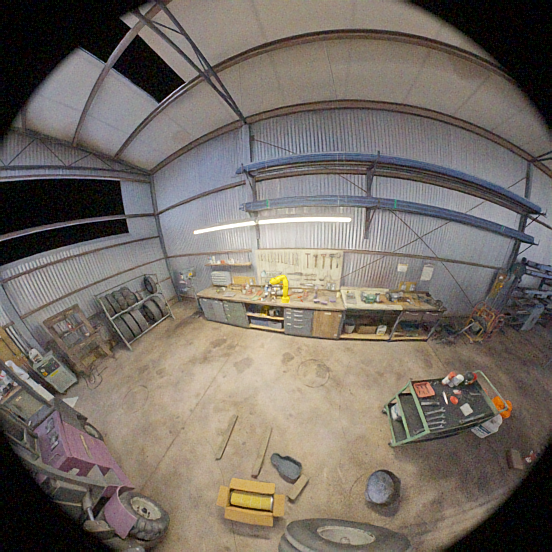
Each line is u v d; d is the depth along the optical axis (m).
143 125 1.245
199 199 2.976
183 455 0.881
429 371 1.583
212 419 1.397
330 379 1.968
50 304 0.963
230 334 3.161
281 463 0.929
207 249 3.566
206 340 2.948
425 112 0.917
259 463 0.912
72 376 1.060
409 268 2.391
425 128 1.096
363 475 0.673
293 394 1.798
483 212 1.243
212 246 3.478
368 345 2.508
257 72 0.899
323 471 0.807
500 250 1.281
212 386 1.901
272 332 3.198
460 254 1.828
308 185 2.319
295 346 2.750
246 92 1.251
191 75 0.738
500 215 1.035
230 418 1.442
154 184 3.060
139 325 2.660
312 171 2.104
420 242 2.104
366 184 2.022
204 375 2.087
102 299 1.877
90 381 1.305
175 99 1.015
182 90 0.902
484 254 1.536
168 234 3.719
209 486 0.630
